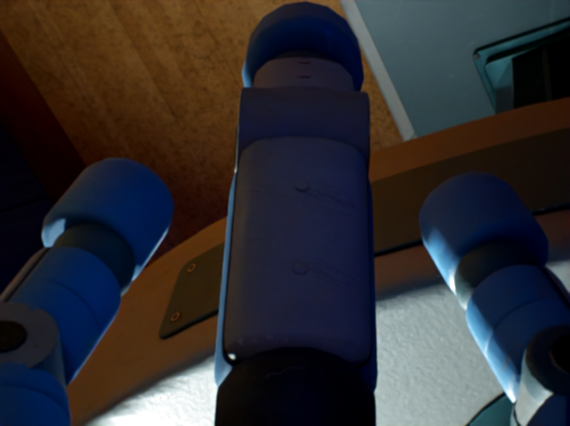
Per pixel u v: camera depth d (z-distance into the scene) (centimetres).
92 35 137.1
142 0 133.5
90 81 140.9
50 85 142.1
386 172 36.4
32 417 20.1
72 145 146.9
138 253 25.3
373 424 14.7
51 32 137.7
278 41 22.5
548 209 31.1
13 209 153.9
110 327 40.3
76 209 24.9
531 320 22.6
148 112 142.3
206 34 134.9
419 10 101.9
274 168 17.2
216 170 146.0
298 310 15.3
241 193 17.2
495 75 102.4
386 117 137.9
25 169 149.7
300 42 22.5
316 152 17.5
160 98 140.9
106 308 23.6
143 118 143.0
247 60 22.8
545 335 22.1
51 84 142.0
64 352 22.3
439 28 102.6
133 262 25.0
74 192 25.4
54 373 21.7
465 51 103.6
